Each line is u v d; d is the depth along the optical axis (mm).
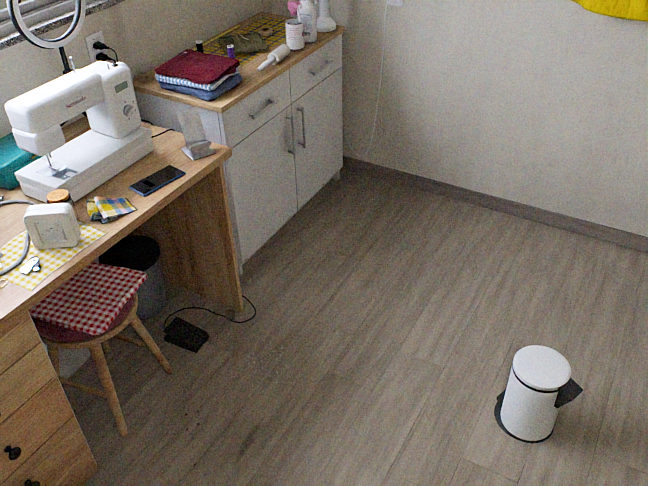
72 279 1944
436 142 2966
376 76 2930
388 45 2810
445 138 2930
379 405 2127
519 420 1960
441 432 2038
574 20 2364
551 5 2375
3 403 1513
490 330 2389
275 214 2721
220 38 2615
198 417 2103
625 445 1986
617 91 2429
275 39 2640
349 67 2976
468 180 2995
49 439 1690
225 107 2165
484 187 2972
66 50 2072
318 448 2001
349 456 1976
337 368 2258
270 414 2107
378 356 2298
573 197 2771
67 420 1736
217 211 2174
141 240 2443
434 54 2723
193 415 2110
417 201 3079
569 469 1924
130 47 2310
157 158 1962
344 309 2495
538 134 2689
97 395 2004
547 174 2772
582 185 2718
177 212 2296
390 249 2788
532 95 2607
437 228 2903
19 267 1555
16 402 1549
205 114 2215
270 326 2430
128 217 1715
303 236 2876
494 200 2974
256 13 2920
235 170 2351
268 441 2025
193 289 2535
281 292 2581
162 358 2192
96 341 1843
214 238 2271
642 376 2201
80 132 2108
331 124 2940
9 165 1803
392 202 3076
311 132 2789
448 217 2969
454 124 2865
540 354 1926
